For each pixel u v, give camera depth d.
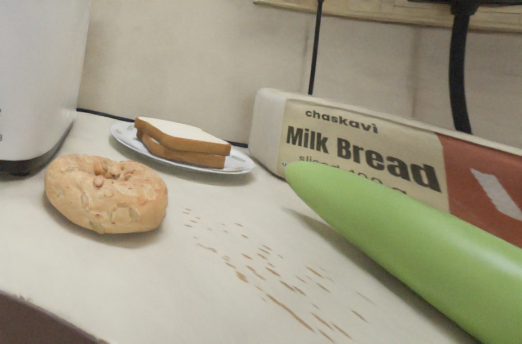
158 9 0.591
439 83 0.504
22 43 0.268
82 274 0.169
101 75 0.598
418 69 0.508
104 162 0.269
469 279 0.231
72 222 0.217
